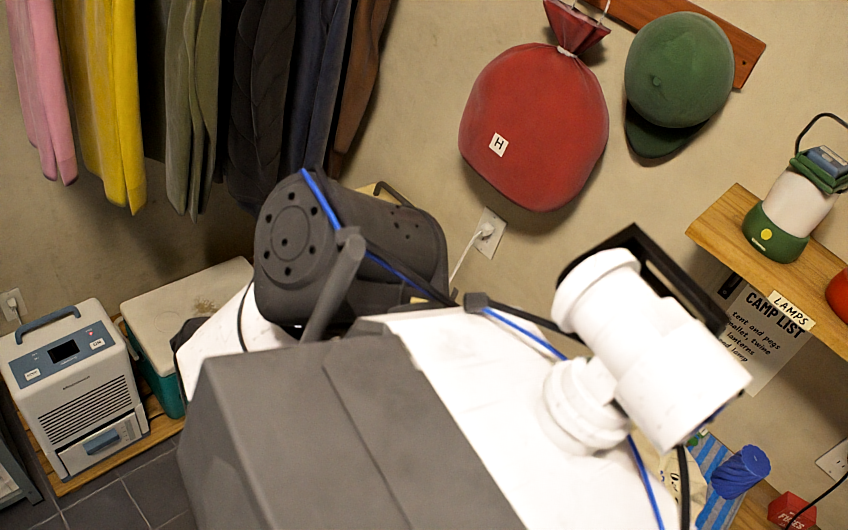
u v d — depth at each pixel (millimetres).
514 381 369
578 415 323
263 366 287
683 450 347
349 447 273
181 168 1092
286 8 961
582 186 1020
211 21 864
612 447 361
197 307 1617
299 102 1221
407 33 1281
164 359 1463
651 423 281
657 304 302
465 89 1227
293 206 407
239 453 244
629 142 970
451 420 316
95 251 1609
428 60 1269
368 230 413
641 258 345
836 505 934
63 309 1243
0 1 985
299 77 1189
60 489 1394
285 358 298
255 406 265
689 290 312
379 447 279
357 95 1287
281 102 1110
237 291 1702
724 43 759
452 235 1433
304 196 402
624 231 341
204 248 1970
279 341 489
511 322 395
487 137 1035
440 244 494
